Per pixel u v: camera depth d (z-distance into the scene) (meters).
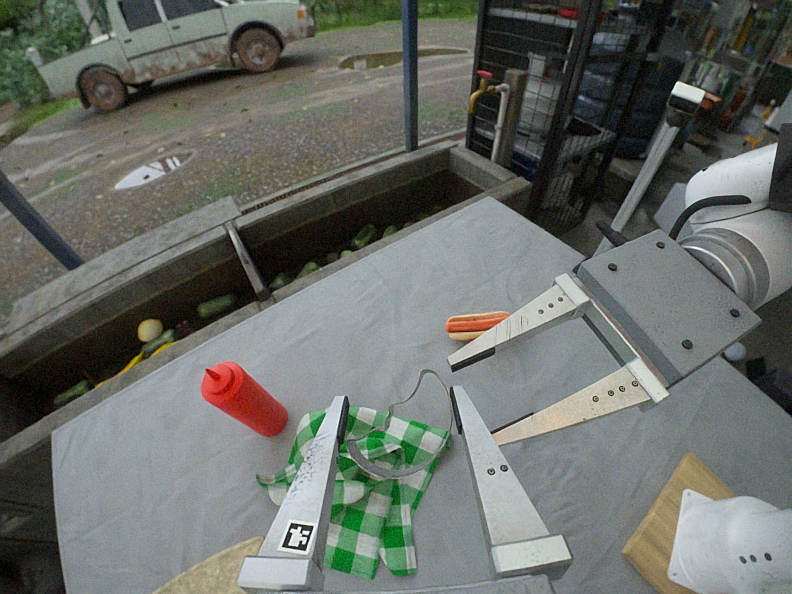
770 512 0.232
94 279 0.780
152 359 0.612
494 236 0.722
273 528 0.114
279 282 0.952
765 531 0.218
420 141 2.665
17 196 0.819
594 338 0.539
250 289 1.053
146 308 0.852
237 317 0.683
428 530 0.363
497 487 0.126
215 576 0.317
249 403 0.354
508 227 0.744
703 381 0.472
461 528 0.364
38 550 0.760
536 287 0.620
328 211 1.059
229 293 1.021
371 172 1.078
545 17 0.860
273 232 0.979
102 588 0.290
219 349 0.540
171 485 0.389
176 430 0.443
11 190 0.792
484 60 1.174
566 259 0.671
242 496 0.387
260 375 0.507
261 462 0.418
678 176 2.349
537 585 0.078
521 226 0.746
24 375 0.686
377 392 0.487
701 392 0.459
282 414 0.440
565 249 0.692
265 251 1.007
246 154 2.660
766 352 1.245
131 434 0.434
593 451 0.416
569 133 1.362
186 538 0.346
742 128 3.464
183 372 0.509
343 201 1.070
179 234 0.893
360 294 0.617
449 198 1.358
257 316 0.587
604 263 0.200
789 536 0.190
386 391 0.488
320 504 0.124
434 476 0.406
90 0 13.456
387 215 1.246
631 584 0.303
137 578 0.306
